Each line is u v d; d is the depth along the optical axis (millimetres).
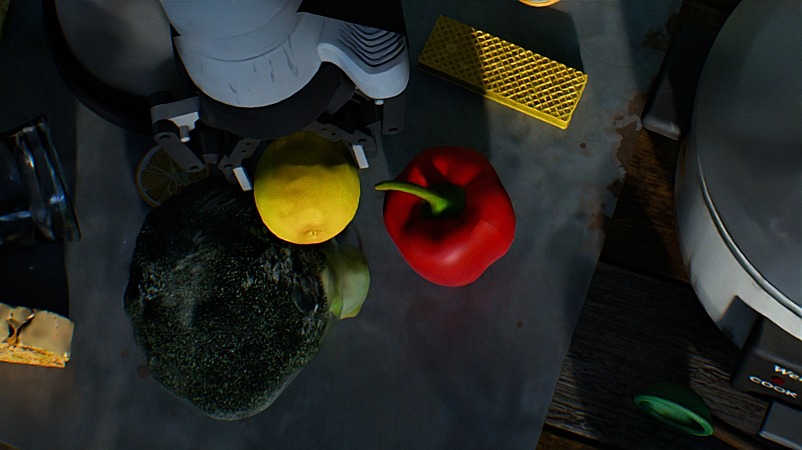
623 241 1373
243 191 1265
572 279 1359
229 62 1003
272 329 1227
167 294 1238
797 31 1238
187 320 1230
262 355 1226
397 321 1344
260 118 1056
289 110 1057
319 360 1332
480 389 1327
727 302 1269
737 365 1268
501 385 1328
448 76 1408
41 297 1343
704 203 1228
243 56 997
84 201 1372
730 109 1222
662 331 1348
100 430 1308
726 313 1283
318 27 1031
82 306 1342
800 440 1264
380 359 1333
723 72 1236
